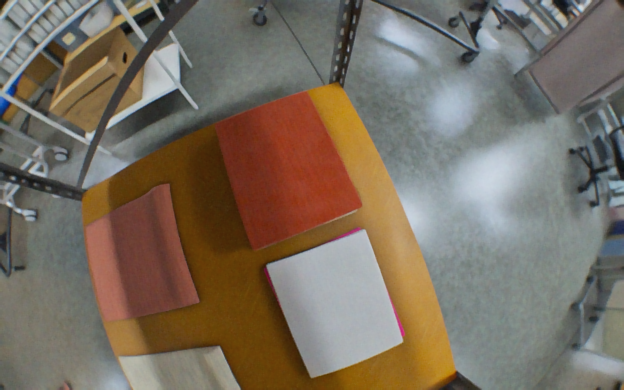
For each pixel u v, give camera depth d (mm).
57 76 1167
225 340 498
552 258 749
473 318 708
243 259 557
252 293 534
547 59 645
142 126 946
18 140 998
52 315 656
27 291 668
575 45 429
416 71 1024
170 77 695
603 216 788
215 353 466
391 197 597
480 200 844
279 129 545
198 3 1238
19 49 208
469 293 740
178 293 503
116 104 387
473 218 824
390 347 471
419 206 841
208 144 639
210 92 983
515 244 785
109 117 406
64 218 818
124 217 571
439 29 938
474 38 940
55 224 806
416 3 1239
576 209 817
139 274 528
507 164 892
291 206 497
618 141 462
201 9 1207
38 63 974
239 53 1051
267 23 1121
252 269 550
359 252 539
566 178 875
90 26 903
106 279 517
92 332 666
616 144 475
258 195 503
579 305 576
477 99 993
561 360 543
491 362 634
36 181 384
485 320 700
